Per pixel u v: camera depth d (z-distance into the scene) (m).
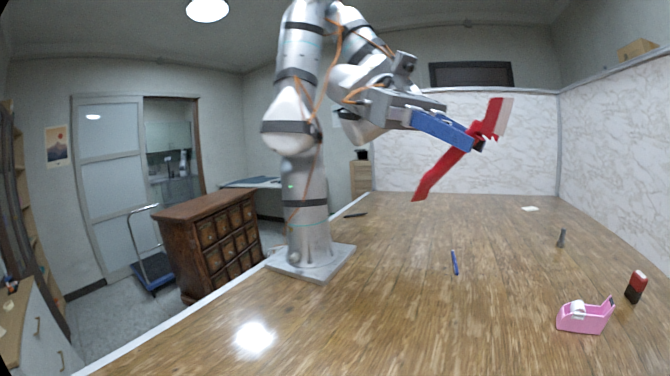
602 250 0.373
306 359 0.297
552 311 0.276
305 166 0.549
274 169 3.339
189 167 4.532
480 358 0.245
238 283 0.521
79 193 1.186
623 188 0.385
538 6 1.205
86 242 1.241
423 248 0.663
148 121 3.440
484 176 1.204
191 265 1.319
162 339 0.283
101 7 0.685
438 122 0.251
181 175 3.555
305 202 0.547
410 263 0.586
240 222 1.810
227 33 2.022
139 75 1.723
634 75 0.233
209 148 2.866
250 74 3.200
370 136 0.497
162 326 0.321
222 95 2.981
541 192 1.040
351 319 0.395
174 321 0.346
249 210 1.960
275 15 1.871
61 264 0.905
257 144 3.396
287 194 0.558
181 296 1.424
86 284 1.146
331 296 0.474
